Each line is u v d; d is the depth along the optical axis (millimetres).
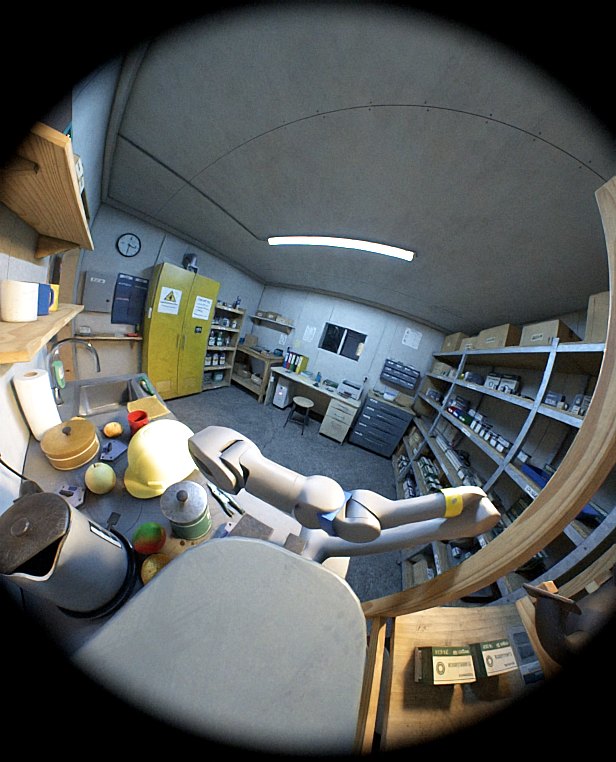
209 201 691
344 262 1483
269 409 2653
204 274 1793
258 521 127
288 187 596
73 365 475
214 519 270
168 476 264
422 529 165
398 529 189
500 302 801
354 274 1696
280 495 176
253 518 129
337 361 2789
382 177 405
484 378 1281
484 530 108
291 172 474
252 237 1304
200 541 199
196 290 1505
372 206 627
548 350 340
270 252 1635
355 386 2330
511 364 826
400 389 2480
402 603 96
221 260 1922
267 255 1738
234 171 441
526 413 624
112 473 168
